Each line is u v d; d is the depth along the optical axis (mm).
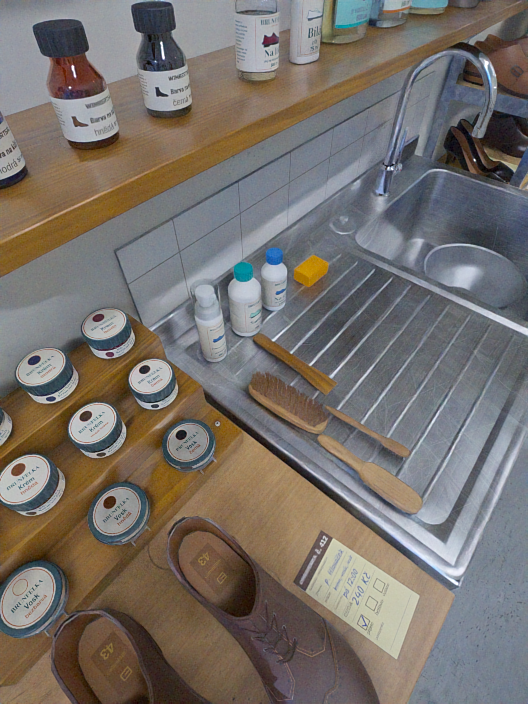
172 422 551
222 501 543
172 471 535
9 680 399
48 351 480
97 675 396
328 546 505
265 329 756
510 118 1460
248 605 443
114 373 518
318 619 418
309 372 680
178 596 470
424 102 1101
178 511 533
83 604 446
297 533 516
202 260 688
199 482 539
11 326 476
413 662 429
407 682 418
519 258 1169
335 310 789
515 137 1466
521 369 694
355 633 447
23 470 436
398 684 417
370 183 1072
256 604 370
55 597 417
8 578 429
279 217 813
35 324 501
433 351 721
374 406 643
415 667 426
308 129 749
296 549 504
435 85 1120
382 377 683
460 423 625
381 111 927
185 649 437
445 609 461
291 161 745
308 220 902
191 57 481
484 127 815
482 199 1141
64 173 287
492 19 675
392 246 1222
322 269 830
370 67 454
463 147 1342
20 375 456
